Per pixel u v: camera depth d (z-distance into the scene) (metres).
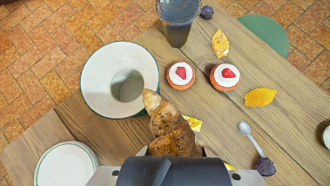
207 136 0.420
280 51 0.759
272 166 0.365
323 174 0.382
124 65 0.346
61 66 1.351
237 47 0.464
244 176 0.118
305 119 0.410
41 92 1.316
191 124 0.400
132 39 1.349
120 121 0.447
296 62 1.199
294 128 0.407
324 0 1.283
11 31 1.465
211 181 0.088
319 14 1.262
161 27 0.497
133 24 1.380
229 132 0.418
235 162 0.402
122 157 0.426
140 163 0.102
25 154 0.449
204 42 0.475
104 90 0.332
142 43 0.491
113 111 0.300
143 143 0.429
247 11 1.319
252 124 0.417
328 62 1.181
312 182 0.380
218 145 0.413
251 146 0.407
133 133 0.437
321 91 0.420
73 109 0.465
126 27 1.380
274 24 0.790
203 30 0.483
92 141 0.442
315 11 1.270
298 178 0.384
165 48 0.481
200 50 0.471
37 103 1.299
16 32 1.459
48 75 1.343
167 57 0.475
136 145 0.430
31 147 0.452
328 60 1.184
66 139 0.448
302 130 0.405
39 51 1.400
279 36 0.775
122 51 0.325
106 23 1.402
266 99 0.418
